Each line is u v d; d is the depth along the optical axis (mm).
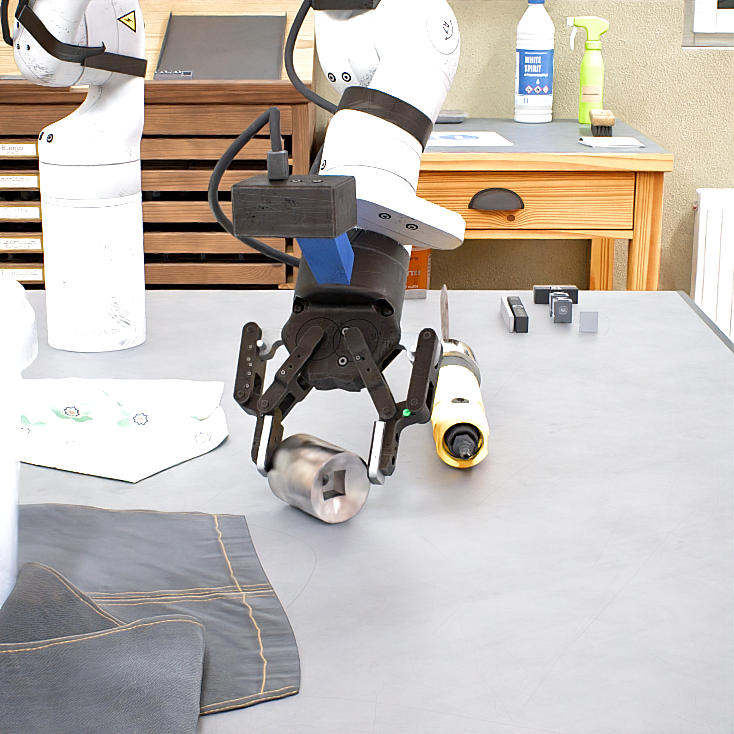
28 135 2960
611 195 2855
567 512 1023
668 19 3331
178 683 730
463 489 1066
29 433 1176
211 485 1072
